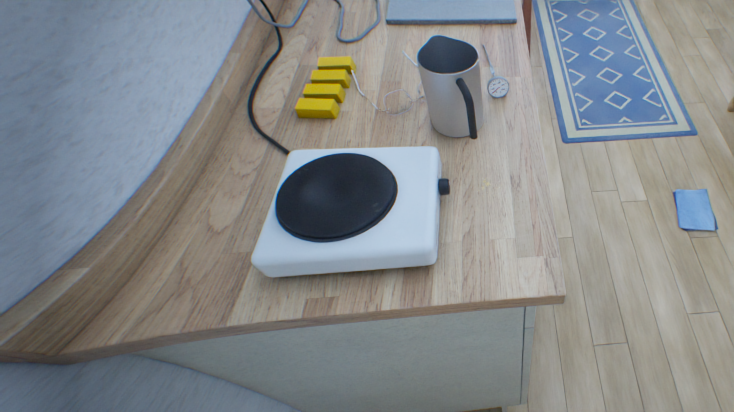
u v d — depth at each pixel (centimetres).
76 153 58.0
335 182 60.9
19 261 53.7
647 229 177.8
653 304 157.1
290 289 58.5
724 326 153.6
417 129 78.8
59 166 56.6
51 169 56.1
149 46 68.2
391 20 98.5
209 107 73.2
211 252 61.4
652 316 154.2
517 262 62.6
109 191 60.0
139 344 55.4
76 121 58.6
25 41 57.4
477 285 60.0
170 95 69.3
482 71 90.7
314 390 88.9
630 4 290.4
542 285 60.5
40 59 57.7
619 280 162.4
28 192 54.5
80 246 57.3
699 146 210.1
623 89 234.3
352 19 99.5
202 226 63.9
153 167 65.1
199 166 69.4
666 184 193.9
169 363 66.7
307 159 64.7
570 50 254.6
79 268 55.5
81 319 55.2
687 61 253.9
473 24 101.5
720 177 198.1
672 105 227.7
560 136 210.1
